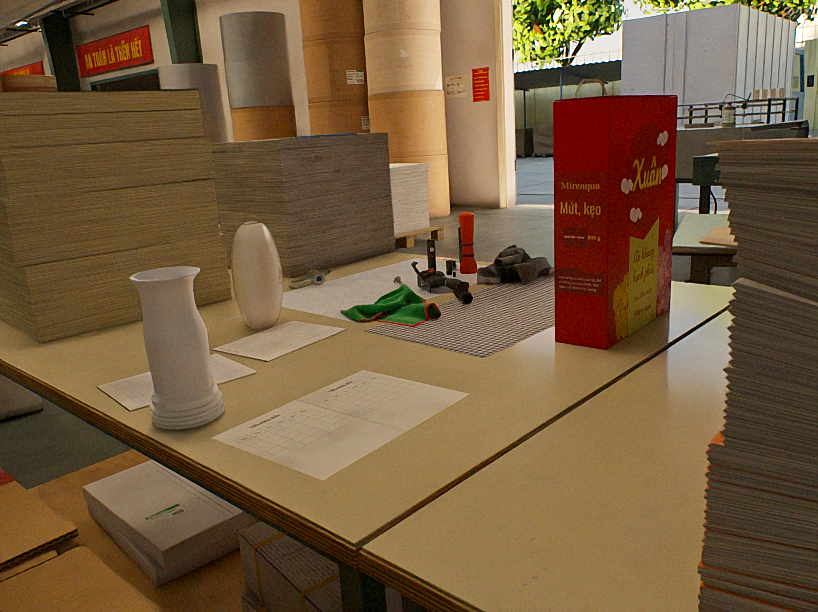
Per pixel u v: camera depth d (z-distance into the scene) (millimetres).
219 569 1683
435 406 1099
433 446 963
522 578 674
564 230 1310
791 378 505
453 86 10006
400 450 957
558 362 1264
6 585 638
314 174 2171
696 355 1256
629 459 893
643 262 1405
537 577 674
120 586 627
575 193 1278
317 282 2015
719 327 1409
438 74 8973
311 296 1894
